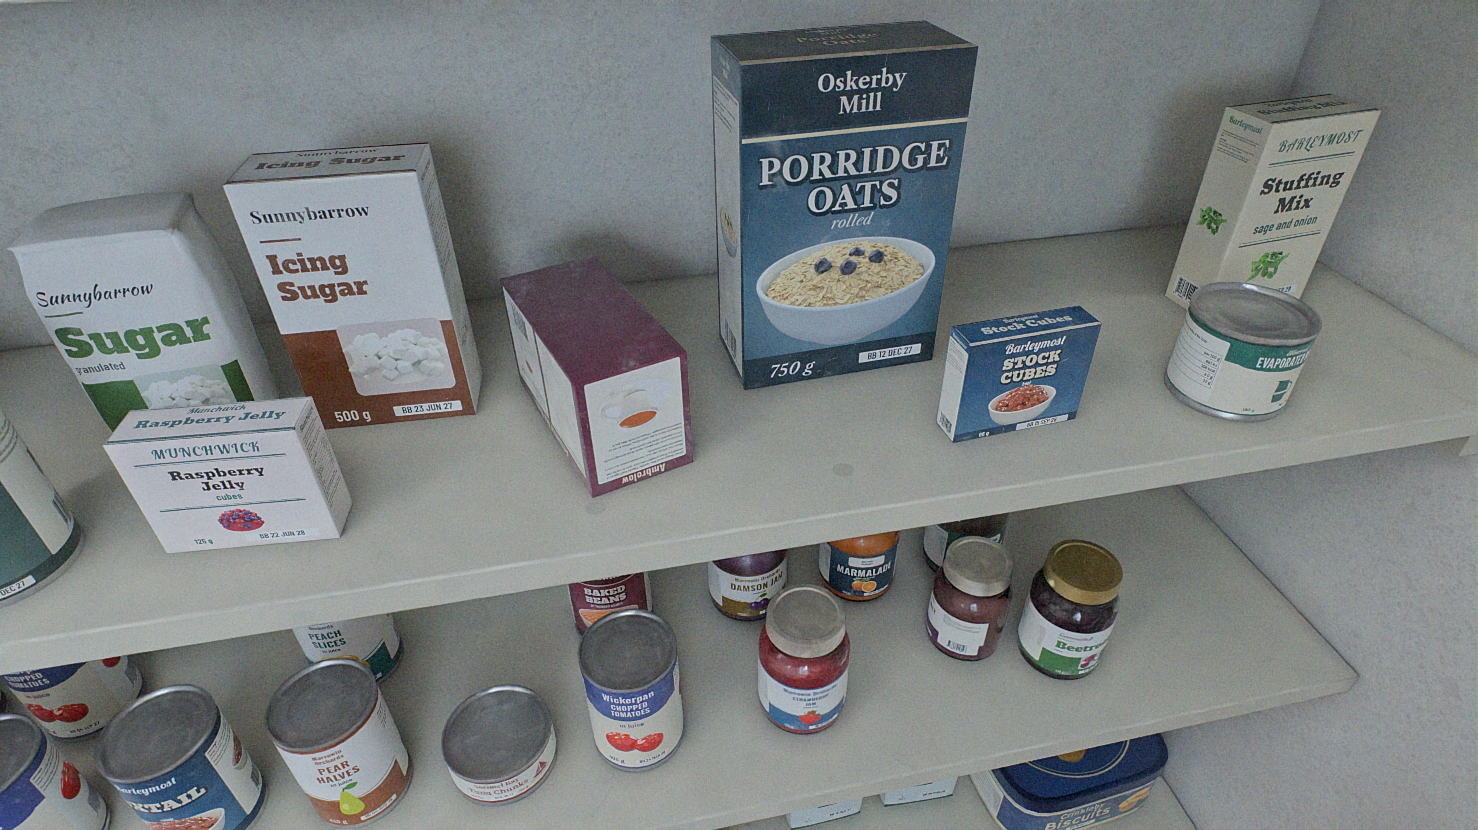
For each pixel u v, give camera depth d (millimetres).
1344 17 666
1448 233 608
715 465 507
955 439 520
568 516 473
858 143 487
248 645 771
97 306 453
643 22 587
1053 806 923
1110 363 593
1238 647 758
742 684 733
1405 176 635
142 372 480
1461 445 598
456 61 577
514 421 545
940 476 497
